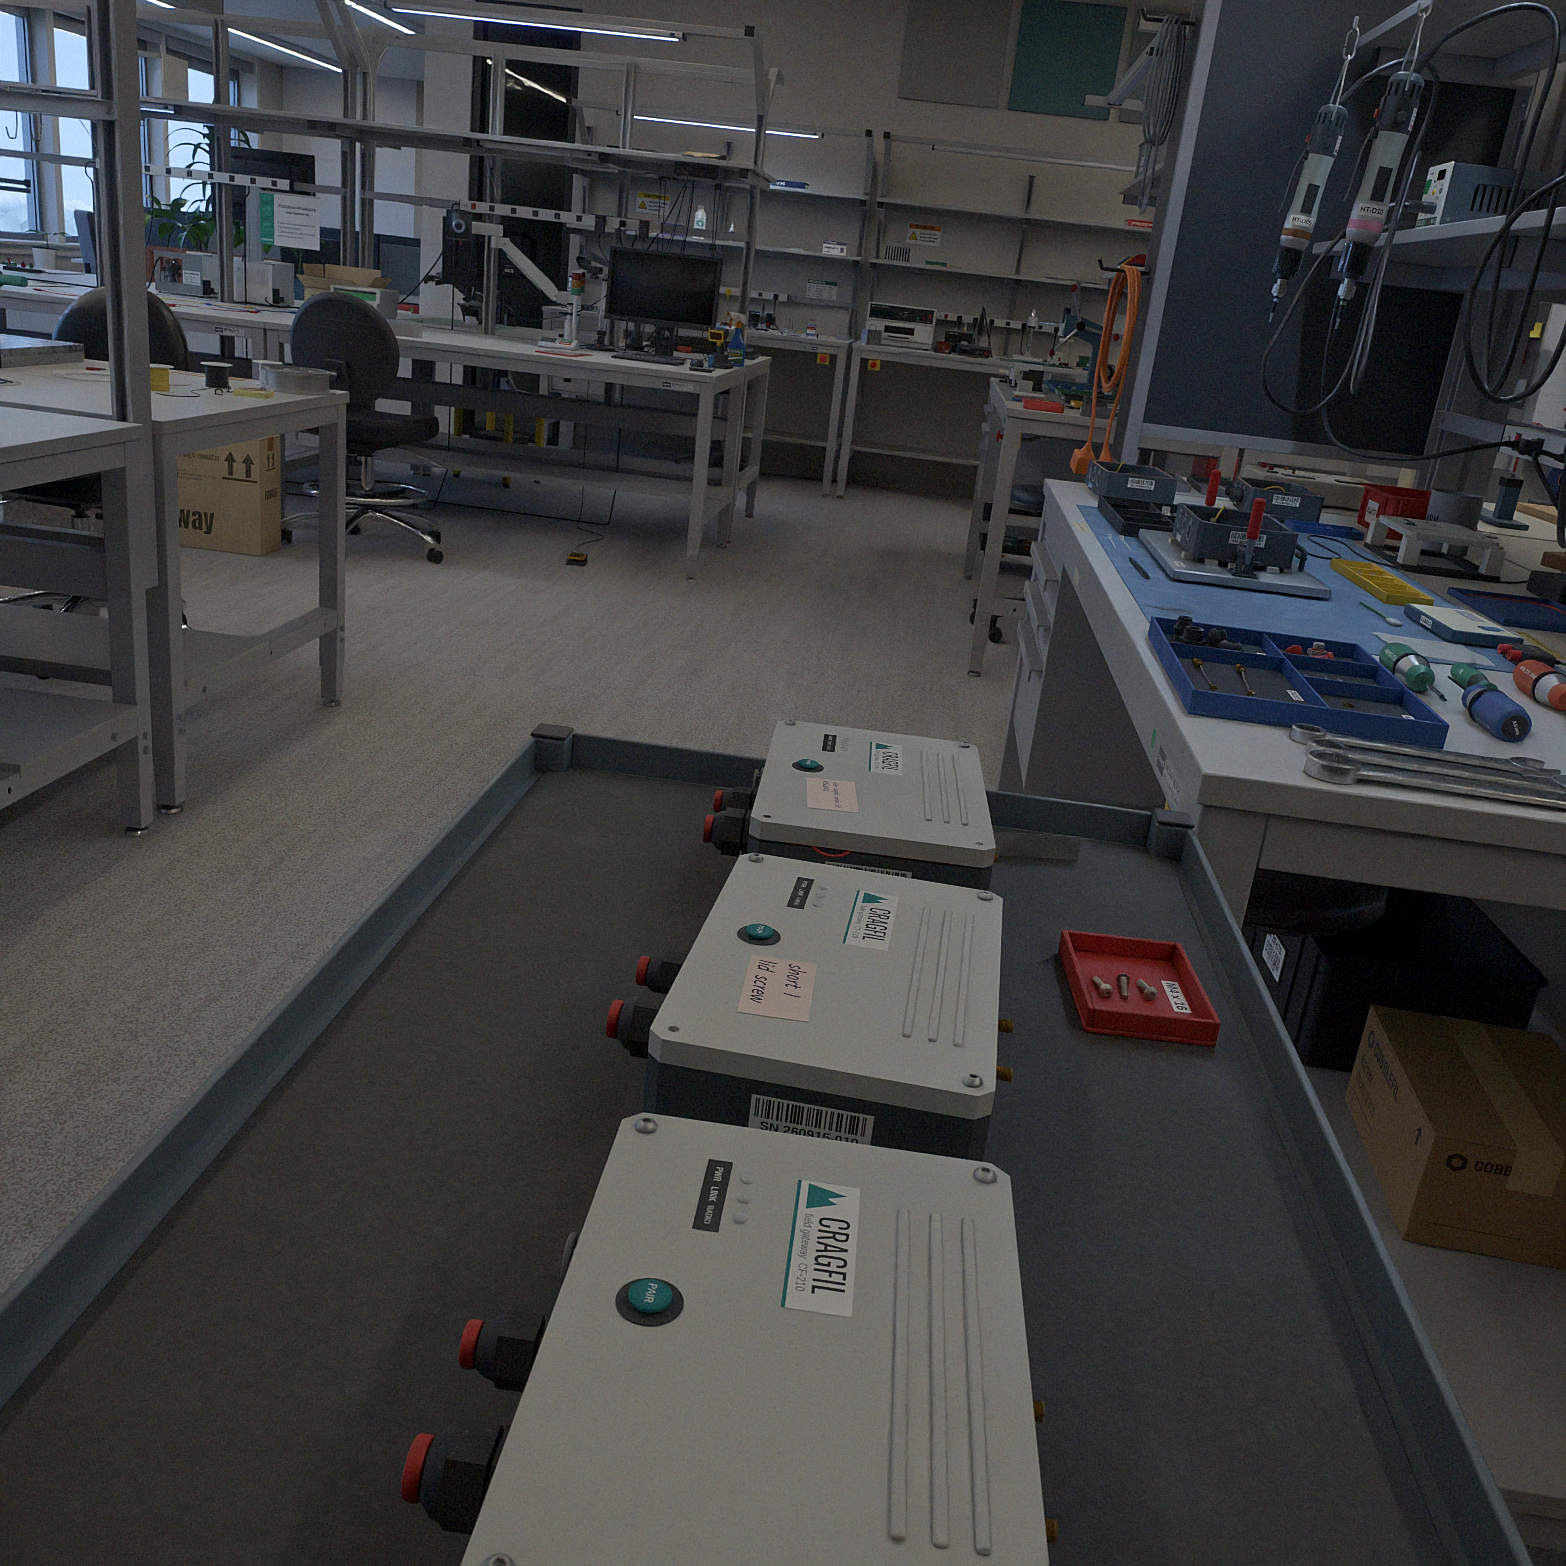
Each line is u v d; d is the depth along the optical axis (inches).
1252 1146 24.27
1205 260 104.32
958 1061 20.91
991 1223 17.32
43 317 367.27
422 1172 21.08
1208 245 103.98
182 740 117.03
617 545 250.30
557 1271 19.36
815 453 361.22
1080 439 179.36
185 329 223.22
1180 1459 17.40
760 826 29.11
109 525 104.70
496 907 29.78
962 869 29.09
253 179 246.84
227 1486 15.51
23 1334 16.92
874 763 33.51
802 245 345.50
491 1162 21.50
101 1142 76.06
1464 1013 73.56
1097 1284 20.36
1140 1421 17.92
